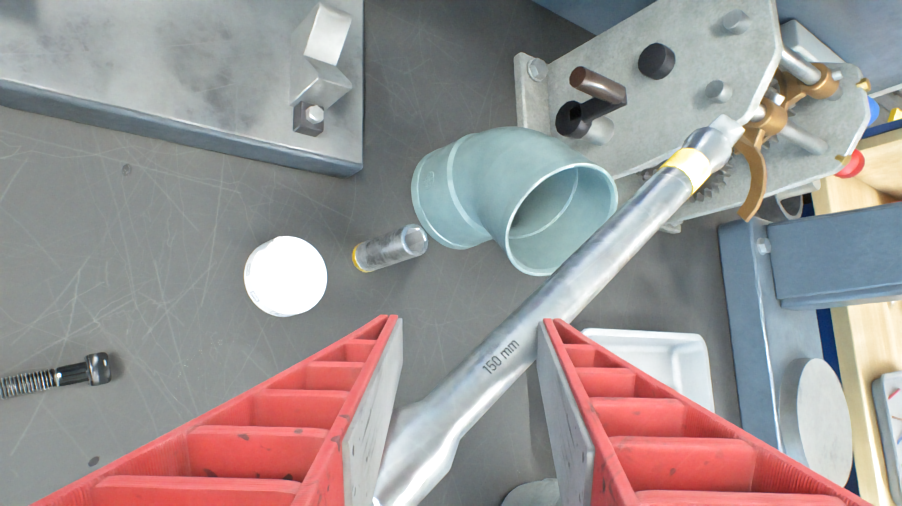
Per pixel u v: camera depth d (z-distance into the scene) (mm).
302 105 362
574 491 84
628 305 605
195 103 333
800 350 742
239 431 77
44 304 295
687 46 450
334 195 411
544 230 432
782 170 554
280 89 368
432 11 504
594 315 568
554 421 105
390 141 450
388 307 422
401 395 416
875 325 952
